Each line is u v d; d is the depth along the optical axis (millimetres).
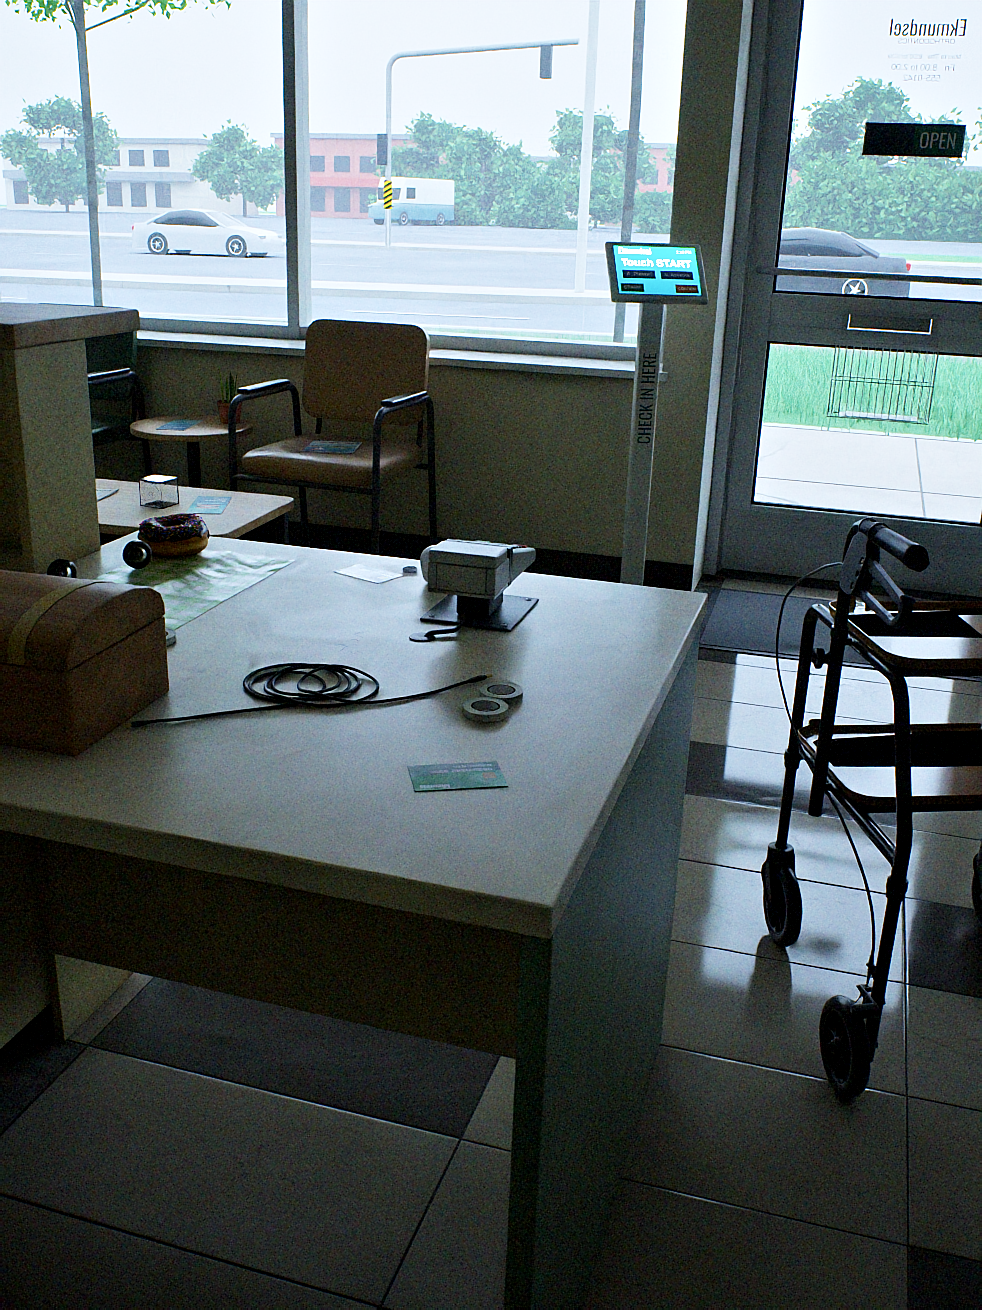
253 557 1810
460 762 1165
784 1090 1848
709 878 2439
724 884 2419
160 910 1754
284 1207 1600
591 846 1059
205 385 4544
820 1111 1806
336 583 1702
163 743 1184
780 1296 1488
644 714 1291
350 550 4577
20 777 1105
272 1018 1975
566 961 1039
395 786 1113
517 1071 1019
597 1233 1500
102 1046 1894
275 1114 1765
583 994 1149
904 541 1636
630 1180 1666
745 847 2563
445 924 1614
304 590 1667
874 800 1866
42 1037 1908
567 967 1047
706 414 4037
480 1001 1637
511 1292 1102
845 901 2371
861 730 2149
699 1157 1710
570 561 4334
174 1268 1500
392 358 4121
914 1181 1676
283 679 1353
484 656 1443
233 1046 1906
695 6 3656
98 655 1166
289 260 4553
